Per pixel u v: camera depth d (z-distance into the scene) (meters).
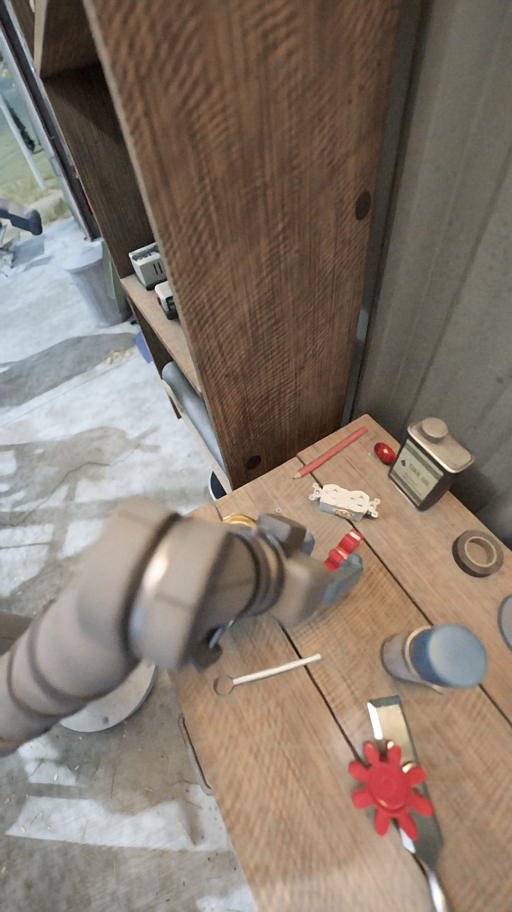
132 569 0.138
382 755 0.279
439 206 0.298
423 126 0.254
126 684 1.011
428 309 0.386
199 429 0.858
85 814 0.819
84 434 1.899
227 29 0.186
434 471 0.371
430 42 0.214
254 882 0.239
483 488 0.426
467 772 0.258
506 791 0.242
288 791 0.279
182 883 0.693
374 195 0.332
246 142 0.244
